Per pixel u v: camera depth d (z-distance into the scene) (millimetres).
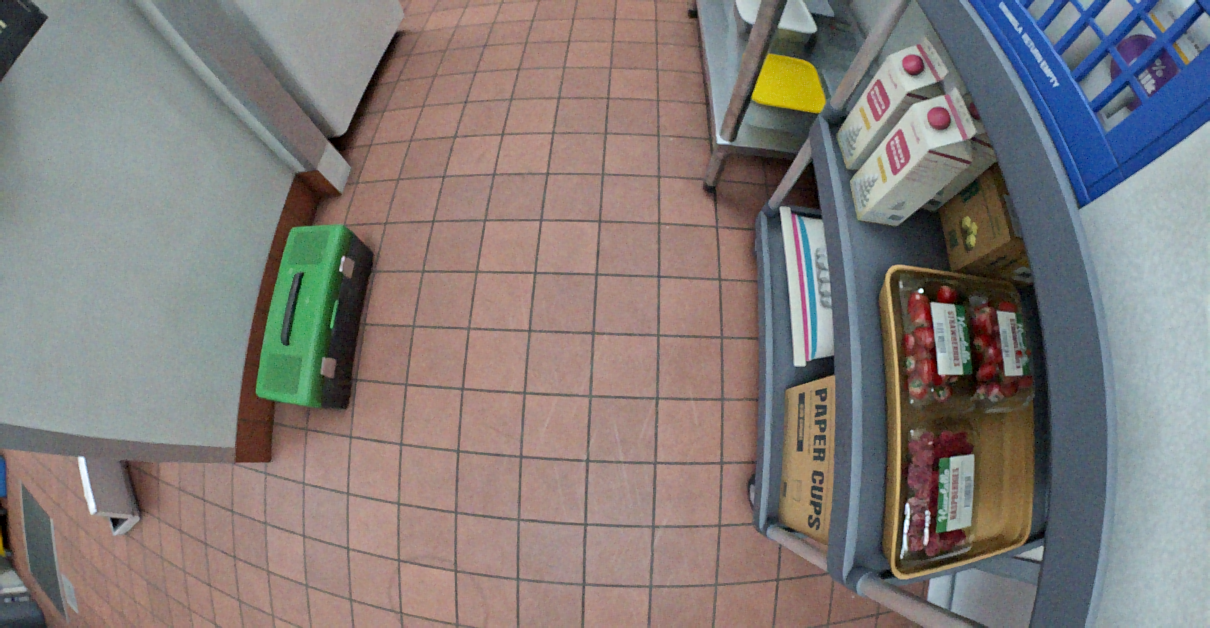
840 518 451
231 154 718
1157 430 116
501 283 1051
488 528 897
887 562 435
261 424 888
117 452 420
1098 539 123
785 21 796
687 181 1137
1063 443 171
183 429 615
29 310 236
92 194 352
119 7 258
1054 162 183
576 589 864
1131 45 120
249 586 801
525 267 1063
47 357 276
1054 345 190
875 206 513
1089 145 180
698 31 1321
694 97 1224
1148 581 88
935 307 442
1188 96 77
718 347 1018
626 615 848
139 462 862
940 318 439
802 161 696
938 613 256
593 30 1311
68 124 254
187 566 787
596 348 1013
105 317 416
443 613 833
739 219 1109
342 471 916
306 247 880
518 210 1106
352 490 905
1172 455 100
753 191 1134
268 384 790
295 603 804
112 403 425
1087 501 141
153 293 541
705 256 1079
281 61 750
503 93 1221
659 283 1057
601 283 1055
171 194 558
